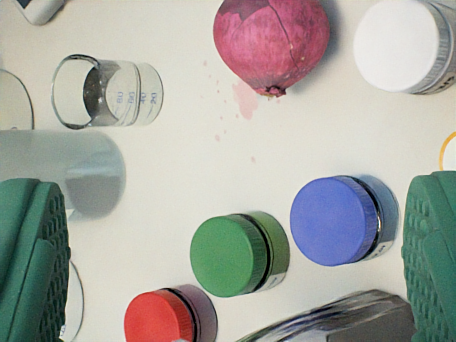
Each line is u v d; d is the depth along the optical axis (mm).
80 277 758
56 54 765
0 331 133
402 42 519
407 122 569
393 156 576
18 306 139
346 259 547
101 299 744
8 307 138
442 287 144
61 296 173
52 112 771
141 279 715
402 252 184
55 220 169
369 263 590
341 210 548
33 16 749
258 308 647
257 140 641
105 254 739
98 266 744
